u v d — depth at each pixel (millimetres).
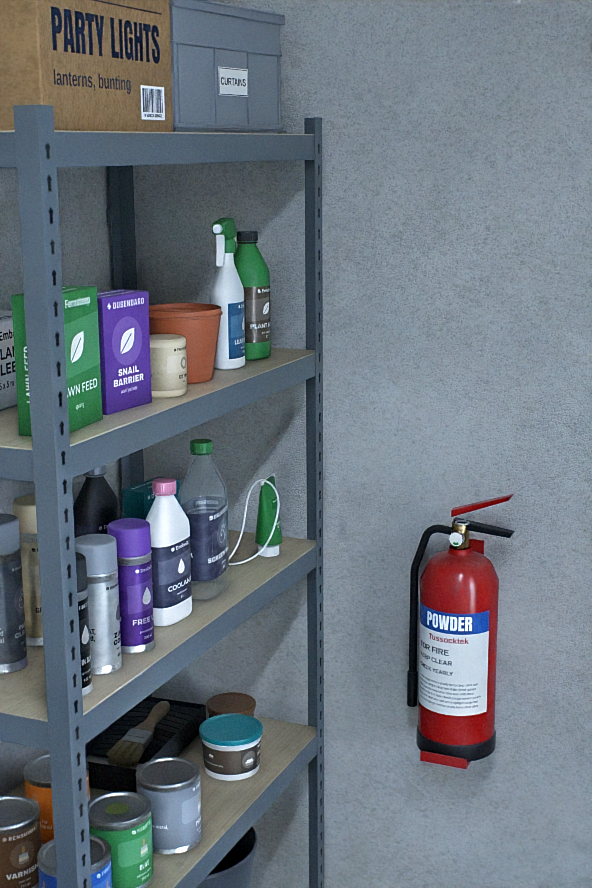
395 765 2640
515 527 2426
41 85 1622
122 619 1957
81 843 1779
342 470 2545
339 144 2403
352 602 2599
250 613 2241
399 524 2520
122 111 1823
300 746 2537
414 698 2460
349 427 2519
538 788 2522
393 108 2347
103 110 1773
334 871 2756
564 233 2272
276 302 2524
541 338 2329
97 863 1895
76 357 1747
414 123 2338
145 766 2194
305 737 2576
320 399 2451
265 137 2134
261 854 2823
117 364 1868
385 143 2367
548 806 2522
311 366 2401
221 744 2376
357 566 2577
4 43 1626
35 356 1618
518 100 2255
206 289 2580
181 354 1985
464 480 2446
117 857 2016
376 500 2529
